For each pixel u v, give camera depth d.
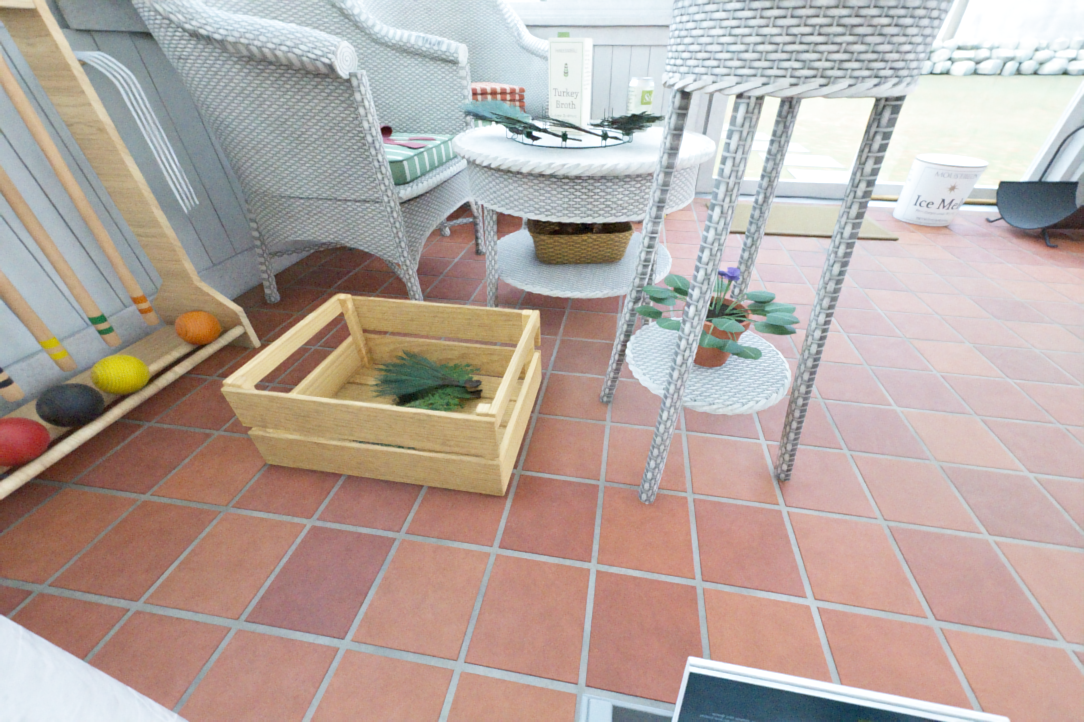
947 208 1.893
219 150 1.254
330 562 0.654
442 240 1.763
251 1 1.192
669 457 0.826
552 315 1.268
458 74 1.328
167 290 1.045
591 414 0.922
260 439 0.753
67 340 0.947
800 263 1.595
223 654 0.557
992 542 0.693
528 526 0.705
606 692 0.526
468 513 0.724
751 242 0.737
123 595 0.616
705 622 0.591
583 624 0.586
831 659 0.557
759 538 0.691
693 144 1.008
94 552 0.668
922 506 0.743
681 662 0.551
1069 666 0.554
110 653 0.558
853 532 0.702
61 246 0.931
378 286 1.415
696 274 0.538
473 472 0.713
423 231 1.141
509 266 1.164
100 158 0.861
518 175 0.883
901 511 0.735
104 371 0.821
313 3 1.271
